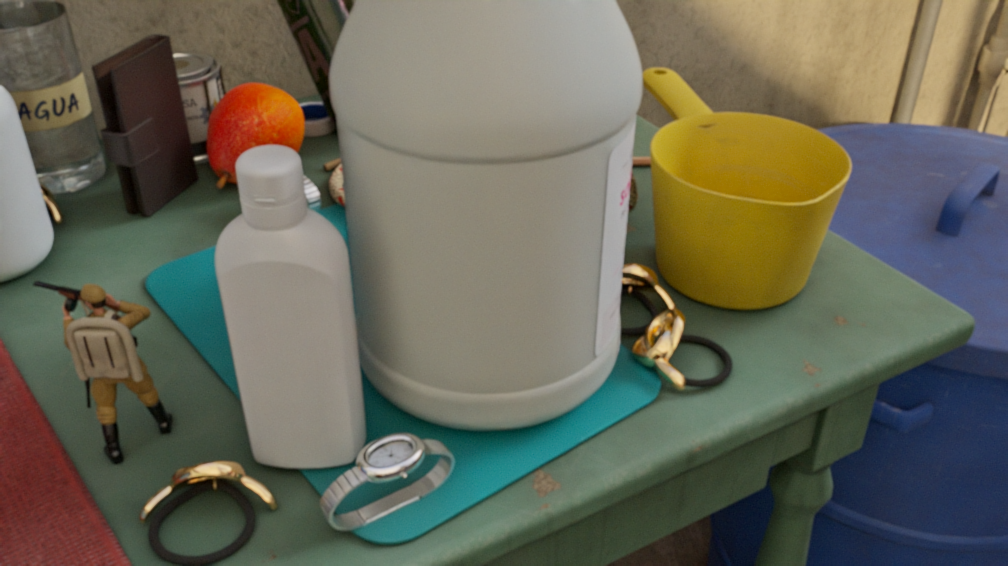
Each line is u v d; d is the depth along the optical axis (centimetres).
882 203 100.5
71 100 71.7
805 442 66.6
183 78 76.1
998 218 97.4
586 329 50.1
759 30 119.1
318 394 46.9
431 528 46.8
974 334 82.4
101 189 75.7
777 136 65.8
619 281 51.9
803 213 56.2
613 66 43.5
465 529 47.0
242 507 47.7
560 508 48.7
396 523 47.0
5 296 63.5
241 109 72.7
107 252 68.0
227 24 85.4
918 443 90.8
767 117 65.7
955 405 87.0
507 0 40.7
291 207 42.0
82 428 52.9
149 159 70.7
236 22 85.7
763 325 61.0
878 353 58.7
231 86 88.4
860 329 60.6
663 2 109.2
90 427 53.0
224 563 45.3
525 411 50.5
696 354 58.5
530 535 48.2
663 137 64.2
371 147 44.2
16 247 63.0
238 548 45.7
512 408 50.2
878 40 131.6
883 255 92.7
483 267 45.3
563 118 41.9
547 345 48.8
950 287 88.3
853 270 66.3
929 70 140.7
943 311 62.3
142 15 81.3
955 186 95.6
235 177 74.5
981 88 145.2
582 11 42.3
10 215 61.9
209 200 74.3
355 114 43.8
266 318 44.2
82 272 65.9
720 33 116.0
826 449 67.4
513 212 43.8
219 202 74.0
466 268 45.4
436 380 49.8
